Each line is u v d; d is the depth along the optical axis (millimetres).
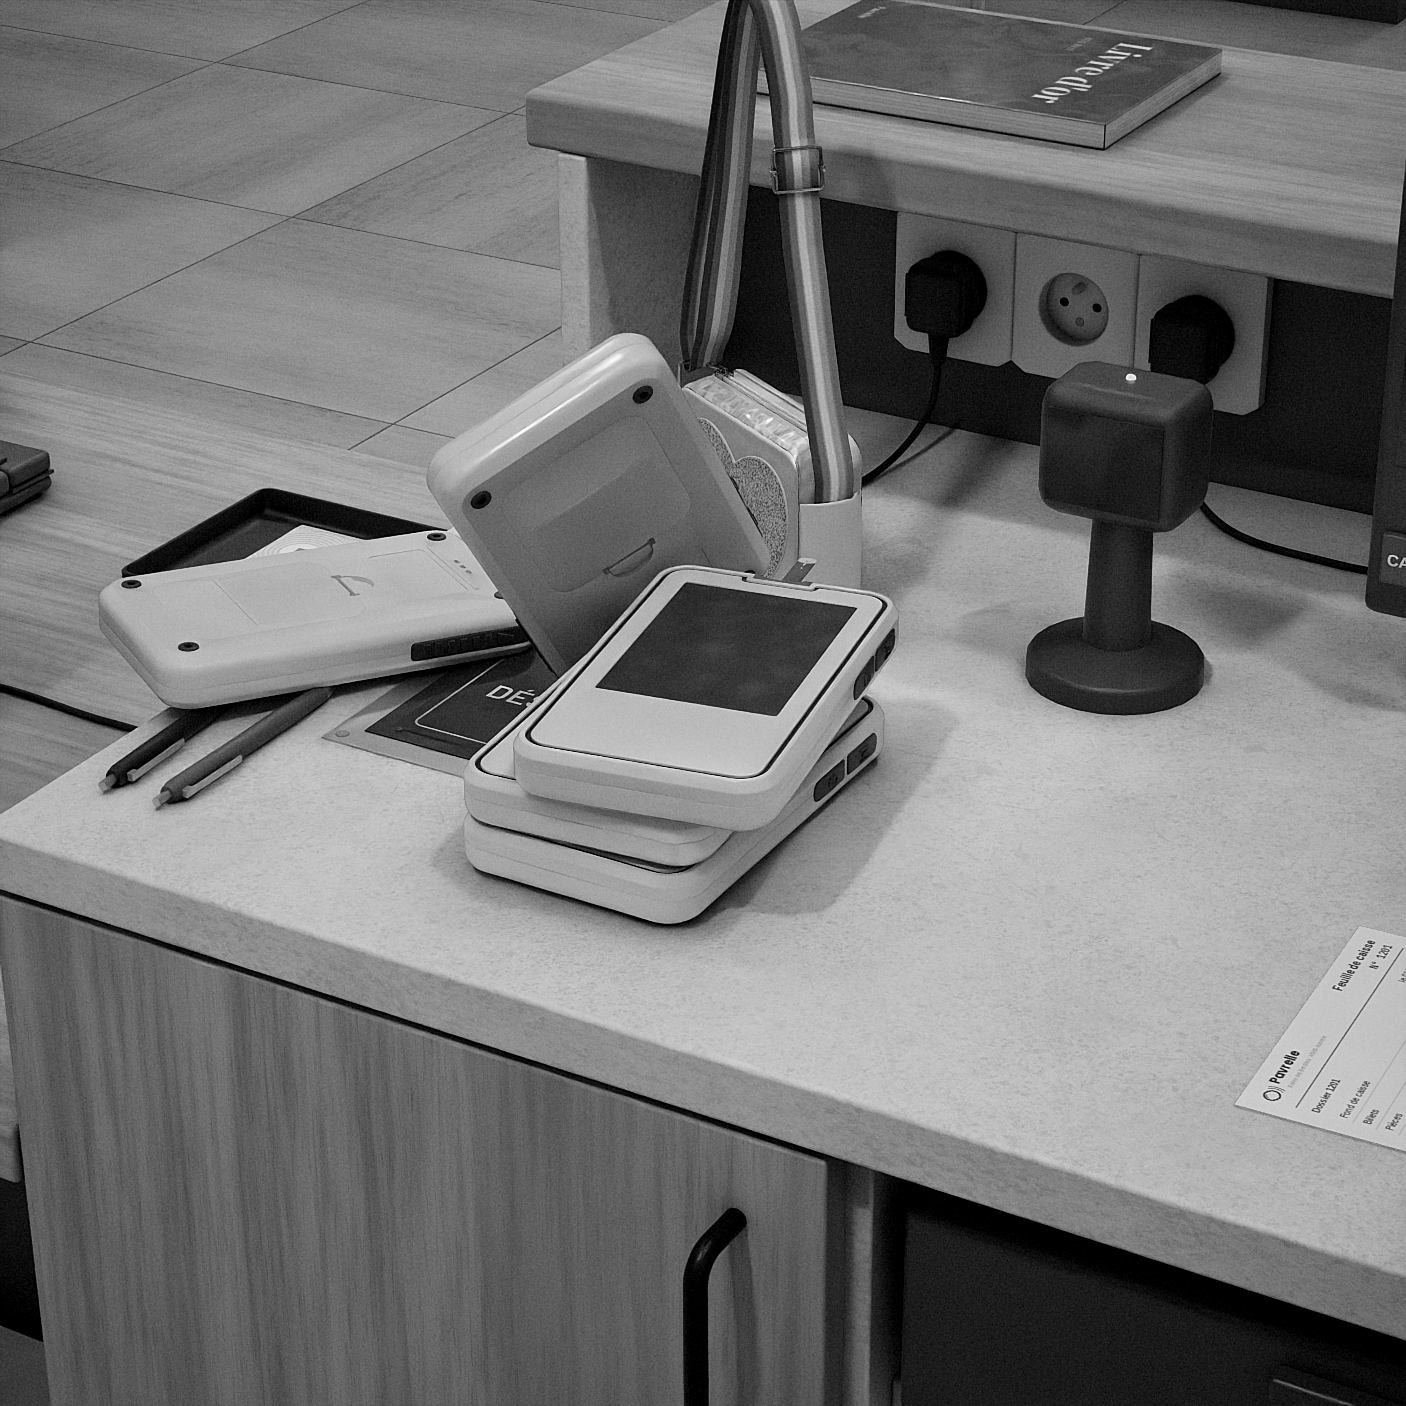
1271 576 1700
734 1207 1338
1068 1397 1310
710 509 1524
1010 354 1830
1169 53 1771
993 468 1825
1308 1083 1289
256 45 5851
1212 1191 1228
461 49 5823
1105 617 1573
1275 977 1359
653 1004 1343
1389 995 1345
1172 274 1760
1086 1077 1295
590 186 1771
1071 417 1527
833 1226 1324
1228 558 1719
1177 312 1744
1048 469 1544
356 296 4731
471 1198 1413
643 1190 1360
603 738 1378
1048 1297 1295
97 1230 1547
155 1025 1470
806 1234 1324
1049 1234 1299
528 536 1475
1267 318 1749
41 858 1462
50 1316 1590
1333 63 1802
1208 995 1347
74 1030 1499
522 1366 1438
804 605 1488
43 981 1497
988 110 1693
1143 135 1692
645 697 1410
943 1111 1275
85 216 5043
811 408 1596
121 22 5985
